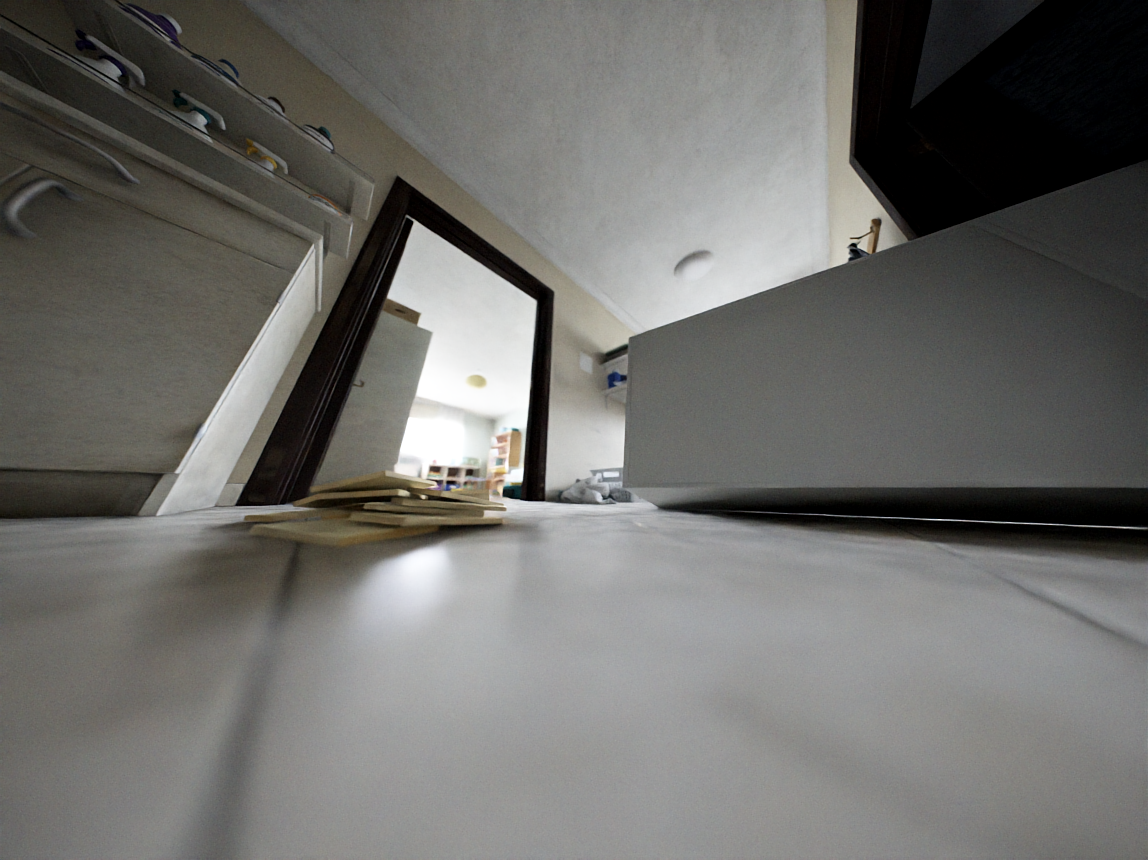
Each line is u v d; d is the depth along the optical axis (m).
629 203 1.697
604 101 1.257
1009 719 0.053
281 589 0.118
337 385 0.985
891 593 0.121
